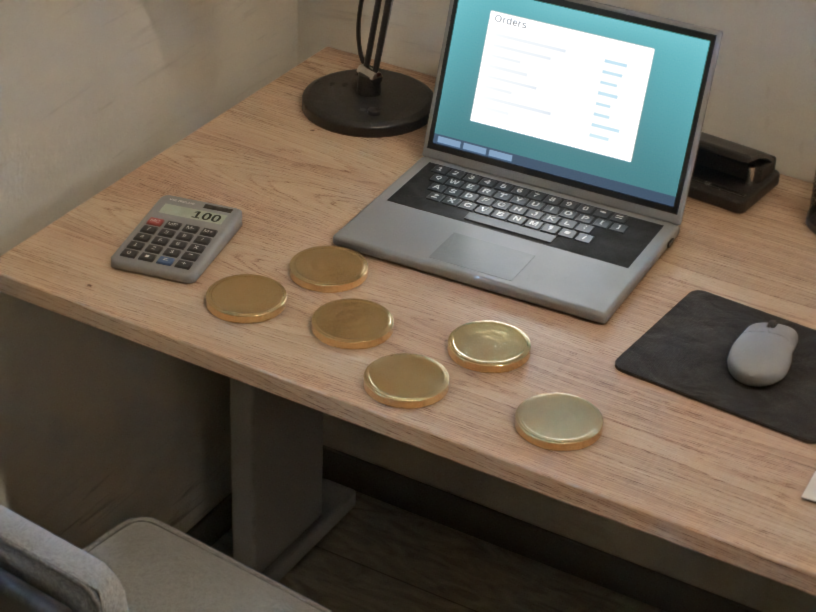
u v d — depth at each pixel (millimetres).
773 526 1754
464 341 1980
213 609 2022
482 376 1944
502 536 2851
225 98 2519
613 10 2178
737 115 2341
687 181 2176
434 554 2846
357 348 1976
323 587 2774
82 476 2486
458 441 1849
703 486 1801
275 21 2571
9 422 2308
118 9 2254
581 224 2180
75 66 2214
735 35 2294
